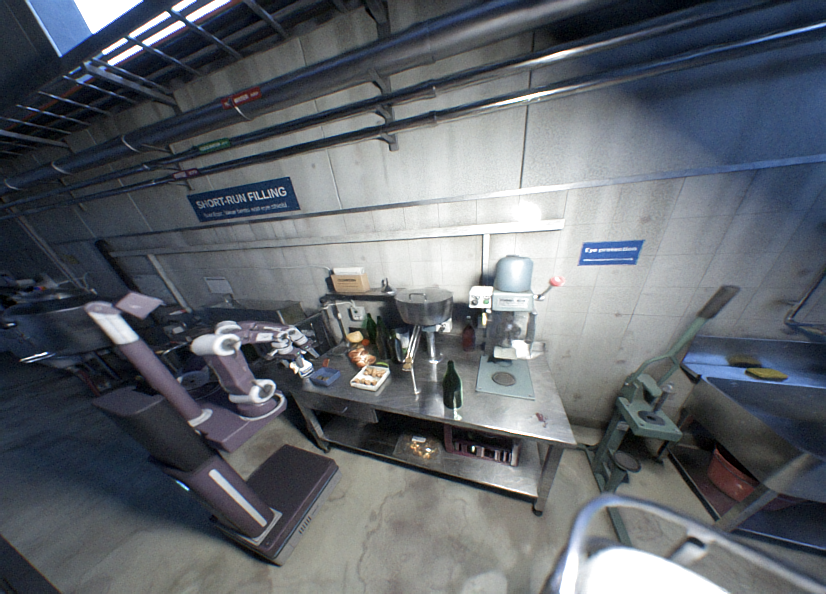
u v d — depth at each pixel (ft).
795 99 2.386
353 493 4.249
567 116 2.942
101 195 5.832
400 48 2.747
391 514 3.889
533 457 4.109
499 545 3.420
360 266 5.005
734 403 3.022
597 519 3.646
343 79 3.115
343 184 4.235
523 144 3.252
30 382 8.849
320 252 5.141
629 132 2.849
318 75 3.123
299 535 3.541
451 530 3.629
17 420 6.785
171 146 4.902
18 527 4.057
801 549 3.181
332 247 4.981
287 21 3.081
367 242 4.670
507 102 2.766
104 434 6.037
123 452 5.451
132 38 3.128
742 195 2.825
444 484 4.300
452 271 4.430
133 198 6.098
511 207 3.617
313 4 3.025
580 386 4.828
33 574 3.438
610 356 4.317
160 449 2.234
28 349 9.167
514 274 2.699
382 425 5.024
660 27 2.198
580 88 2.548
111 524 4.010
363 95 3.479
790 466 2.441
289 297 6.169
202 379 3.108
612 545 1.558
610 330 4.086
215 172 4.537
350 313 5.785
